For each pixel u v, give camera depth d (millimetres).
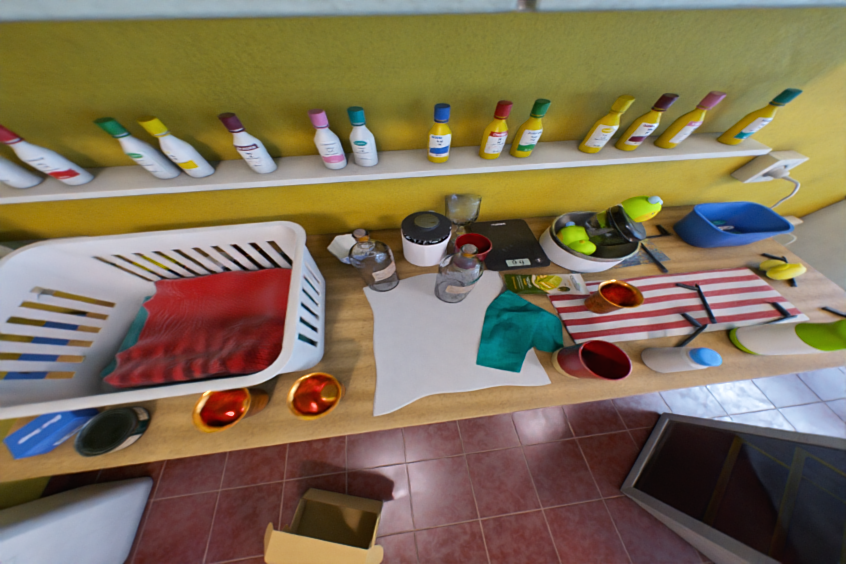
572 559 917
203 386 298
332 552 731
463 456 1095
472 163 466
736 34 373
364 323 565
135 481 996
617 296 553
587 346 483
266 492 1022
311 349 439
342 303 595
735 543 665
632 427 1161
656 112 430
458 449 1109
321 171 449
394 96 400
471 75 384
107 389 478
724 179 709
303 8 114
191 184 425
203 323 527
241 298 558
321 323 532
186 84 353
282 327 493
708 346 538
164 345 495
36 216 547
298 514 939
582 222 707
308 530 957
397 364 512
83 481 1040
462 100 418
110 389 479
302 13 115
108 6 106
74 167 407
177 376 442
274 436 439
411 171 450
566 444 1122
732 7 132
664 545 939
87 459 419
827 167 712
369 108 413
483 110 438
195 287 555
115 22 289
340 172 447
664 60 396
